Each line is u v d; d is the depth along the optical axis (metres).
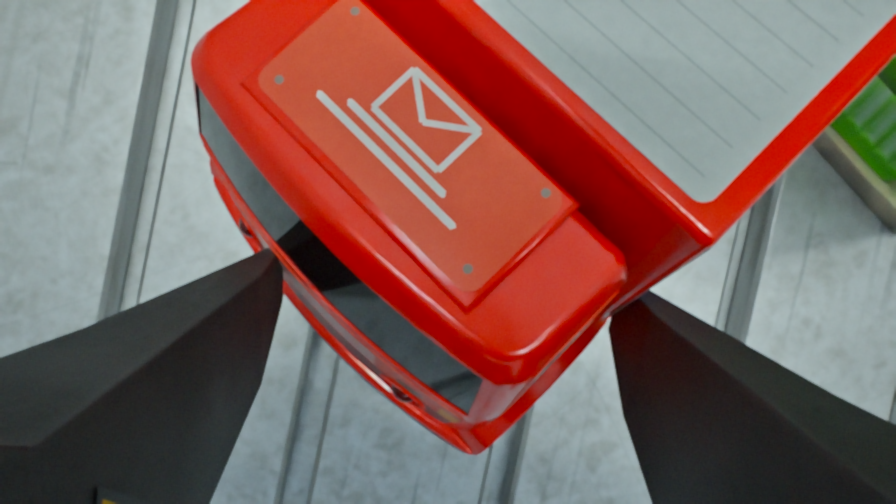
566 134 0.075
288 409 0.192
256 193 0.088
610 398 0.197
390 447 0.194
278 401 0.192
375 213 0.075
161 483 0.069
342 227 0.076
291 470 0.205
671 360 0.085
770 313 0.198
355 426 0.193
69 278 0.187
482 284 0.073
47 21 0.183
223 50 0.081
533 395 0.104
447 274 0.074
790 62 0.075
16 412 0.051
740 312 0.203
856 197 0.198
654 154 0.071
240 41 0.081
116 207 0.186
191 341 0.070
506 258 0.074
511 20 0.075
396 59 0.078
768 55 0.075
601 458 0.198
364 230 0.075
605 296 0.077
